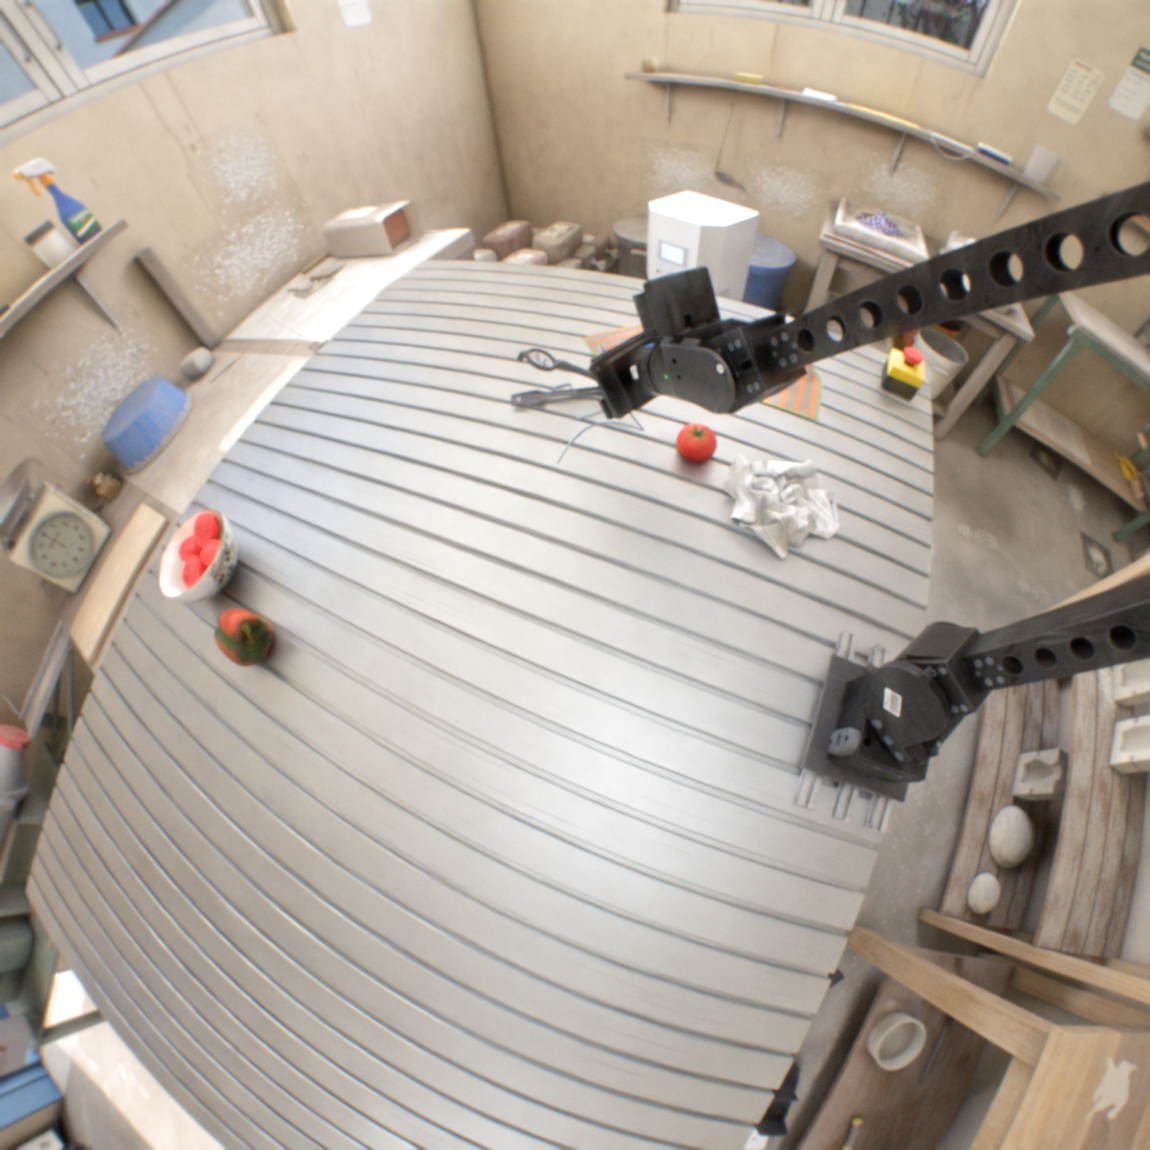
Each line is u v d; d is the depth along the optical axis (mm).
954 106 794
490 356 706
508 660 502
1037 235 90
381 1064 325
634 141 1470
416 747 465
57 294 459
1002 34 496
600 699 487
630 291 776
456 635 525
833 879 421
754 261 1577
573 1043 350
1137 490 1405
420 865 429
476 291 794
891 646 505
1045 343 1456
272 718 478
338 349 743
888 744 369
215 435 814
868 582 541
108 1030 756
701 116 1262
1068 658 178
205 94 464
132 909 354
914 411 660
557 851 428
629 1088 328
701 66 1033
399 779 452
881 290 169
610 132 1448
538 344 709
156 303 744
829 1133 700
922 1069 751
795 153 1288
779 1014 358
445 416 644
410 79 958
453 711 480
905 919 1093
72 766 422
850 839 437
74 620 636
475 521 569
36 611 696
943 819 1203
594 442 616
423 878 413
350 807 438
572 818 441
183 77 387
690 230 1193
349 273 1084
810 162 1301
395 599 530
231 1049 302
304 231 1084
